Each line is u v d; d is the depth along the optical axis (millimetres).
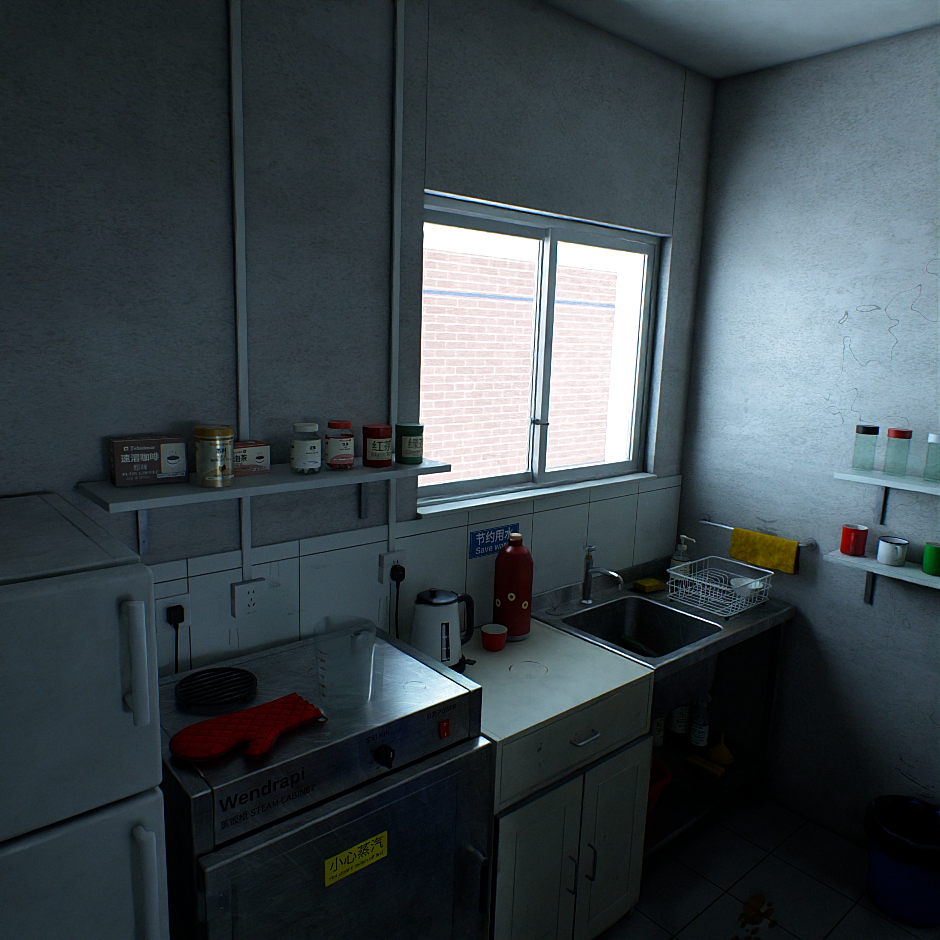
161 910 1211
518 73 2233
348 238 1951
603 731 2084
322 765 1501
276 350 1870
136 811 1156
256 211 1779
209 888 1326
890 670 2591
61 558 1132
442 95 2069
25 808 1049
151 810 1172
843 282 2588
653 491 3037
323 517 2040
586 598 2737
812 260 2661
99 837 1125
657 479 3041
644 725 2221
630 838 2239
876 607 2607
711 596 2816
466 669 2172
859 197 2523
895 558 2443
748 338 2872
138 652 1057
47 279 1518
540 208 2382
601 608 2741
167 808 1436
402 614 2270
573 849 2050
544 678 2133
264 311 1833
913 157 2390
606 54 2463
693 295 3011
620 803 2170
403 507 2215
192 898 1371
